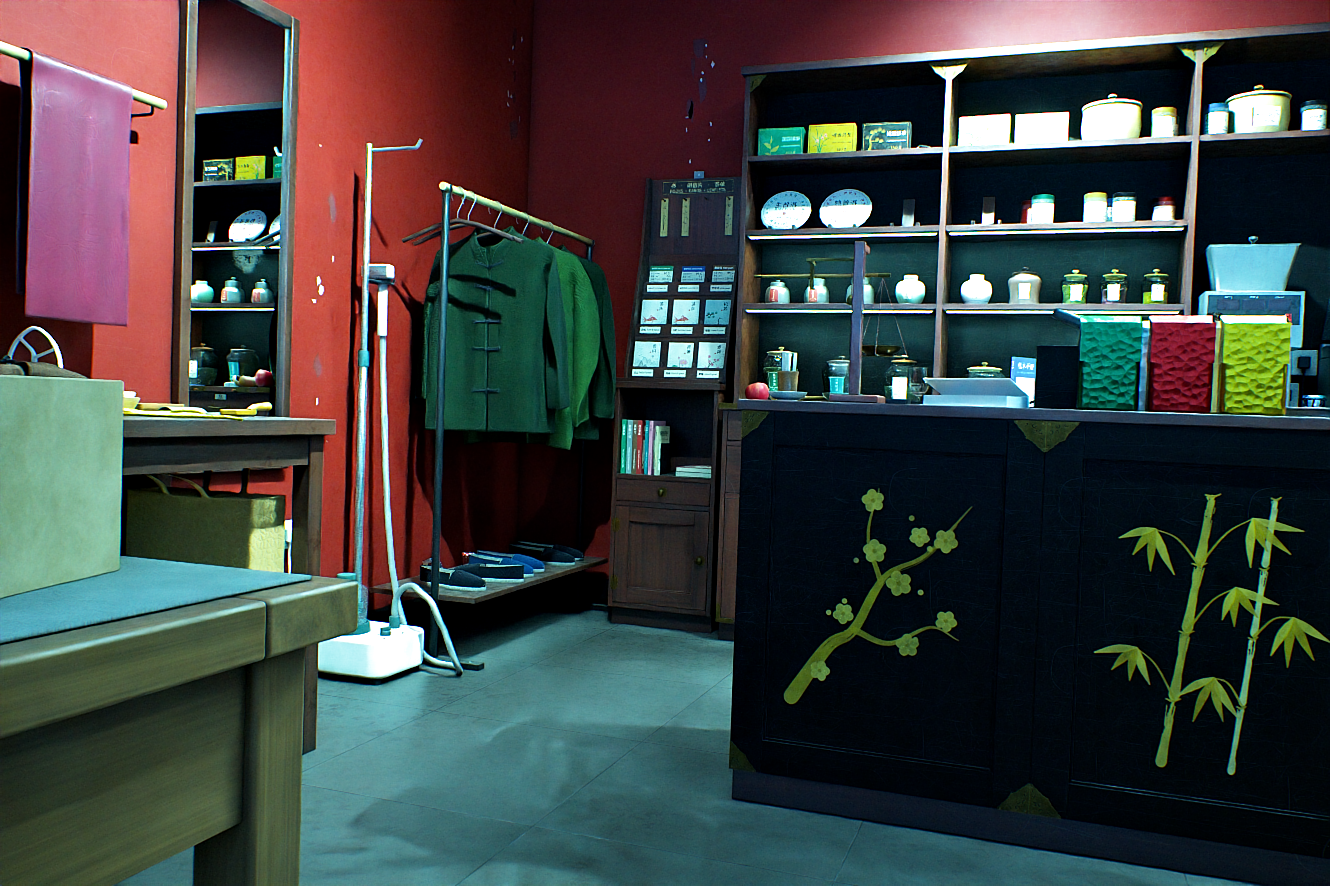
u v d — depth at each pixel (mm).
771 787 2297
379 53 3545
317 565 2525
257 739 524
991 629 2132
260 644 496
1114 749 2059
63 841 429
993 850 2097
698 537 4010
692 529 4025
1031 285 3714
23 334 2279
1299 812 1953
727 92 4261
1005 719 2118
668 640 3886
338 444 3430
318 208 3289
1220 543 1992
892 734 2200
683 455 4331
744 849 2060
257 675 523
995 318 3921
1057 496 2080
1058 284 3847
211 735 502
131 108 2618
